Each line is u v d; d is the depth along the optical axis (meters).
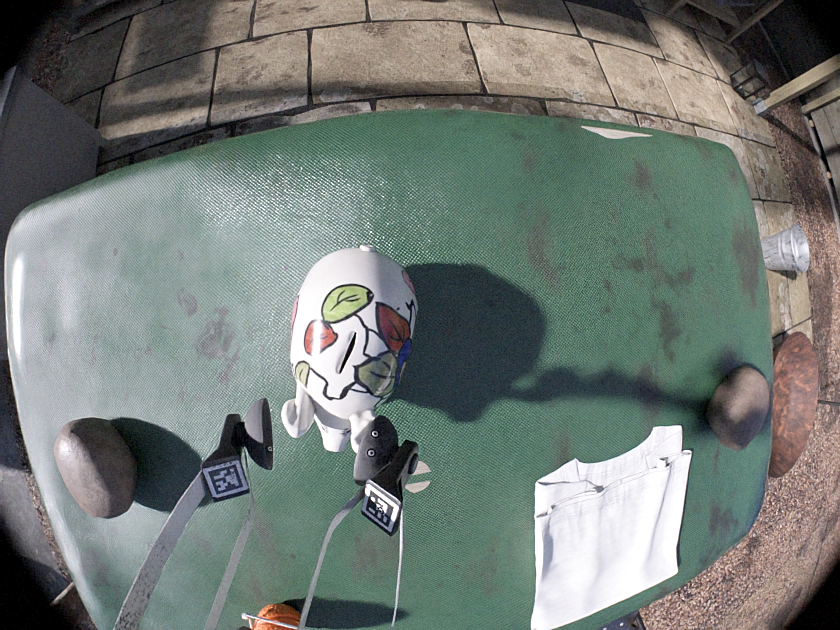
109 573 0.239
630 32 1.323
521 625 0.319
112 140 0.910
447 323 0.329
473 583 0.316
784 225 1.450
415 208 0.328
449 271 0.332
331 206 0.315
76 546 0.228
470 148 0.330
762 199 1.418
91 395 0.263
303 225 0.311
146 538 0.260
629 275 0.365
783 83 1.670
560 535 0.326
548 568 0.318
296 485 0.297
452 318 0.330
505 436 0.331
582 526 0.331
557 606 0.318
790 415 1.073
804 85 1.087
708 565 0.366
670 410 0.367
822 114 1.542
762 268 0.396
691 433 0.373
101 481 0.208
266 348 0.302
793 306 1.422
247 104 1.009
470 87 1.135
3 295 0.477
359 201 0.318
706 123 1.361
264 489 0.292
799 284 1.451
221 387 0.292
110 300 0.274
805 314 1.452
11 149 0.471
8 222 0.491
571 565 0.326
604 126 0.380
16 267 0.238
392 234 0.325
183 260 0.291
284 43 1.039
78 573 0.222
